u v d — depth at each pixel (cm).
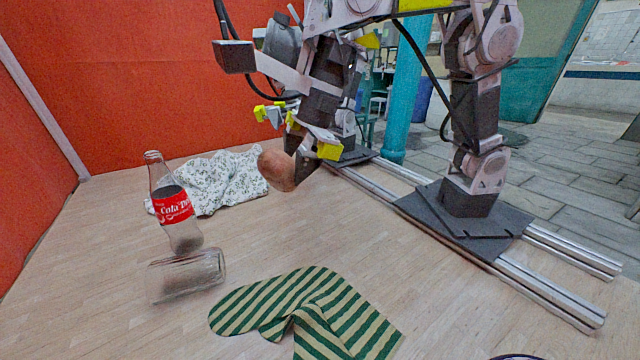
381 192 54.2
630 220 157.4
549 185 201.3
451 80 34.7
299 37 25.8
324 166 74.6
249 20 76.5
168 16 65.0
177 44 68.8
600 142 296.6
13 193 43.1
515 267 34.9
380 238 44.5
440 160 253.5
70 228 48.7
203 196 54.5
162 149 79.1
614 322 29.9
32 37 53.4
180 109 76.4
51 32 54.5
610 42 600.1
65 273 38.3
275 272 37.8
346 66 26.8
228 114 86.4
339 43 25.3
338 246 42.8
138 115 71.1
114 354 27.5
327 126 31.7
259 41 42.8
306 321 28.7
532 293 32.5
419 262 39.1
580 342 27.9
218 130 87.0
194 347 28.1
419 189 52.4
